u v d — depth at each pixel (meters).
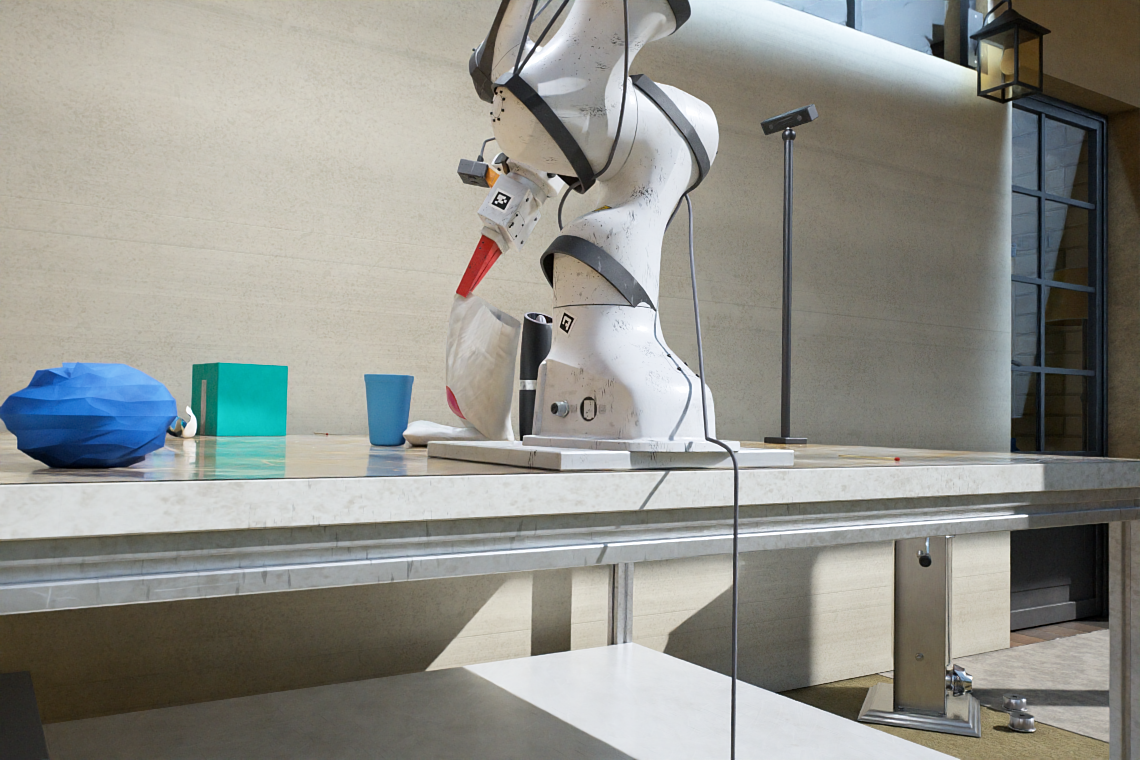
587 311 0.938
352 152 2.100
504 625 2.283
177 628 1.890
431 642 2.181
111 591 0.610
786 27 2.824
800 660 2.810
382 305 2.131
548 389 0.950
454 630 2.212
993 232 3.353
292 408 2.020
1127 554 1.322
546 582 2.348
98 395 0.702
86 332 1.812
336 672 2.061
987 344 3.323
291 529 0.673
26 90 1.765
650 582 2.519
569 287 0.951
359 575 0.699
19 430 0.705
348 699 1.837
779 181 2.798
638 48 0.926
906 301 3.095
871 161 3.015
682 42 2.609
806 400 2.842
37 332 1.768
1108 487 1.232
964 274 3.260
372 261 2.121
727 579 2.663
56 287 1.786
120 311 1.844
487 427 1.320
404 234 2.163
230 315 1.955
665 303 2.562
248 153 1.980
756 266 2.743
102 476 0.643
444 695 1.874
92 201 1.821
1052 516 1.180
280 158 2.015
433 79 2.208
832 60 2.927
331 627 2.057
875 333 3.012
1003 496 1.126
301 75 2.042
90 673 1.806
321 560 0.695
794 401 2.815
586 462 0.811
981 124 3.326
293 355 2.023
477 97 2.268
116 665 1.830
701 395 0.898
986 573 3.298
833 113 2.926
